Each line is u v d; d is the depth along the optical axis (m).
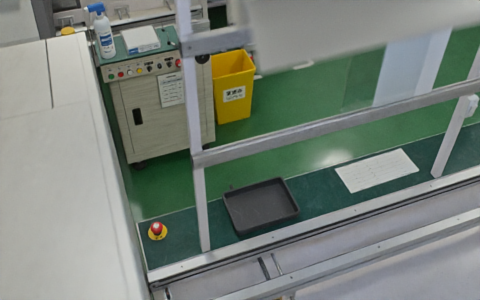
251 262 1.570
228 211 1.526
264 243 1.485
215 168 2.947
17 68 1.153
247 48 3.545
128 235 0.813
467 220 1.538
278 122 3.236
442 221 1.536
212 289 1.504
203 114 2.798
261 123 3.231
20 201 0.867
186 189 2.832
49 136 0.985
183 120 2.774
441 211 1.707
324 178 1.668
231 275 1.538
